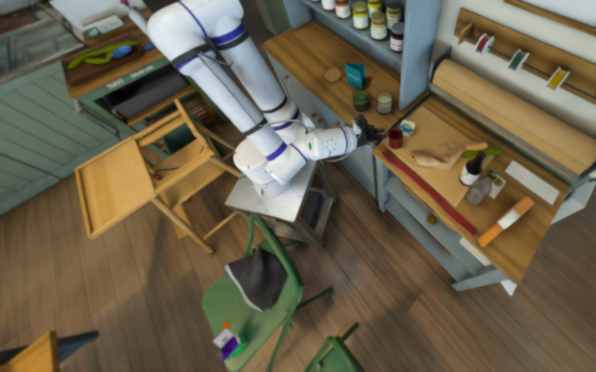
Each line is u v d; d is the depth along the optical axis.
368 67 1.501
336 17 1.281
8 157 1.827
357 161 1.617
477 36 0.940
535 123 0.851
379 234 1.748
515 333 1.404
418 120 1.246
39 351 0.895
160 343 1.452
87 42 1.775
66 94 1.865
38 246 1.810
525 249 0.887
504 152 1.119
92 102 1.609
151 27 0.719
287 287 1.216
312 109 1.689
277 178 0.901
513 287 1.148
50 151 1.976
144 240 1.799
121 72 1.620
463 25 0.957
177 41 0.735
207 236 1.626
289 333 1.451
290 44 1.675
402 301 1.515
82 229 1.868
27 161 1.911
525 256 0.874
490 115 0.955
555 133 0.820
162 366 1.392
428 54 1.146
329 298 1.542
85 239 1.823
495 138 1.164
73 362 1.420
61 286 1.650
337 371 1.032
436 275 1.586
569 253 1.624
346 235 1.754
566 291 1.506
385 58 1.460
